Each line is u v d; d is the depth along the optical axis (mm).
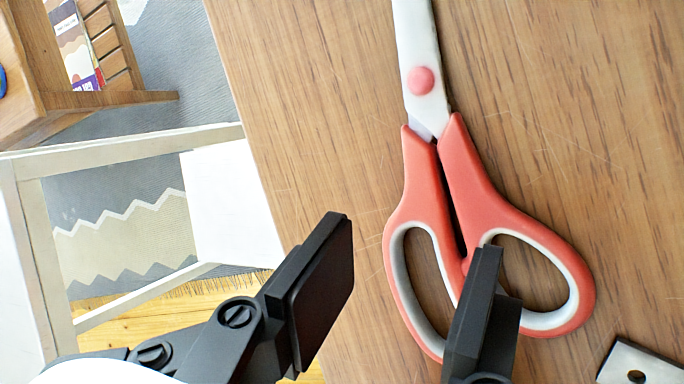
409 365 216
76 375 82
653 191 154
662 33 144
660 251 157
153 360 105
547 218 173
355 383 235
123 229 1669
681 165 149
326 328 138
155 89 1434
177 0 1314
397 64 189
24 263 473
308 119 216
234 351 102
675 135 148
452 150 174
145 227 1605
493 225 172
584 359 176
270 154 231
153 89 1439
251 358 112
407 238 203
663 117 149
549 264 176
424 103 179
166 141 629
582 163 163
